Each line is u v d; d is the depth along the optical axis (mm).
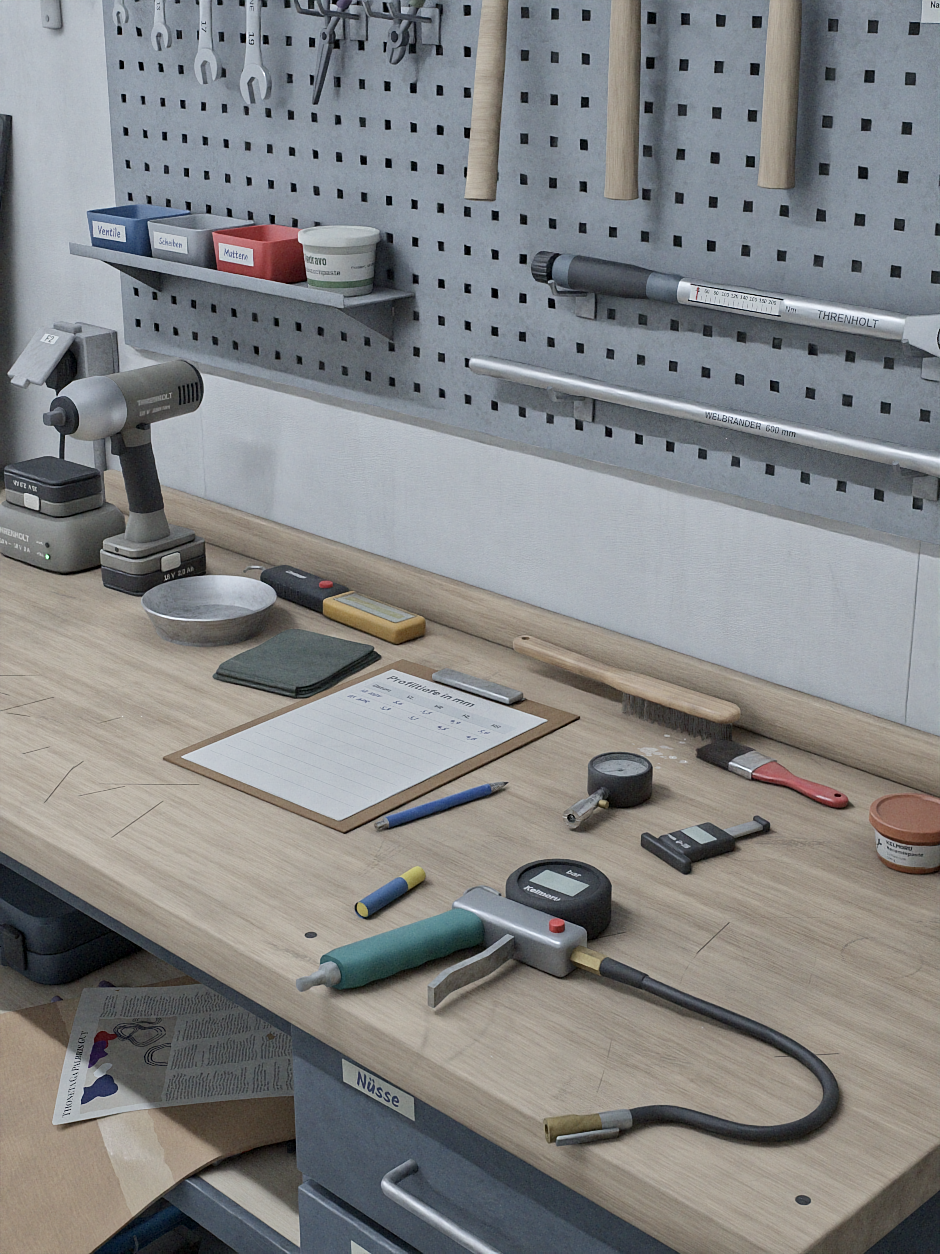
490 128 1732
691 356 1716
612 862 1519
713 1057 1257
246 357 2178
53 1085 1850
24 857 1595
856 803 1620
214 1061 1855
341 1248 1428
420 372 1976
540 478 1910
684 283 1664
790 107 1540
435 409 1974
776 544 1718
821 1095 1216
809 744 1716
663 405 1712
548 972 1354
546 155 1779
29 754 1719
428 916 1437
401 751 1714
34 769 1688
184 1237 2035
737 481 1714
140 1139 1765
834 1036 1281
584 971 1361
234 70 2067
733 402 1695
